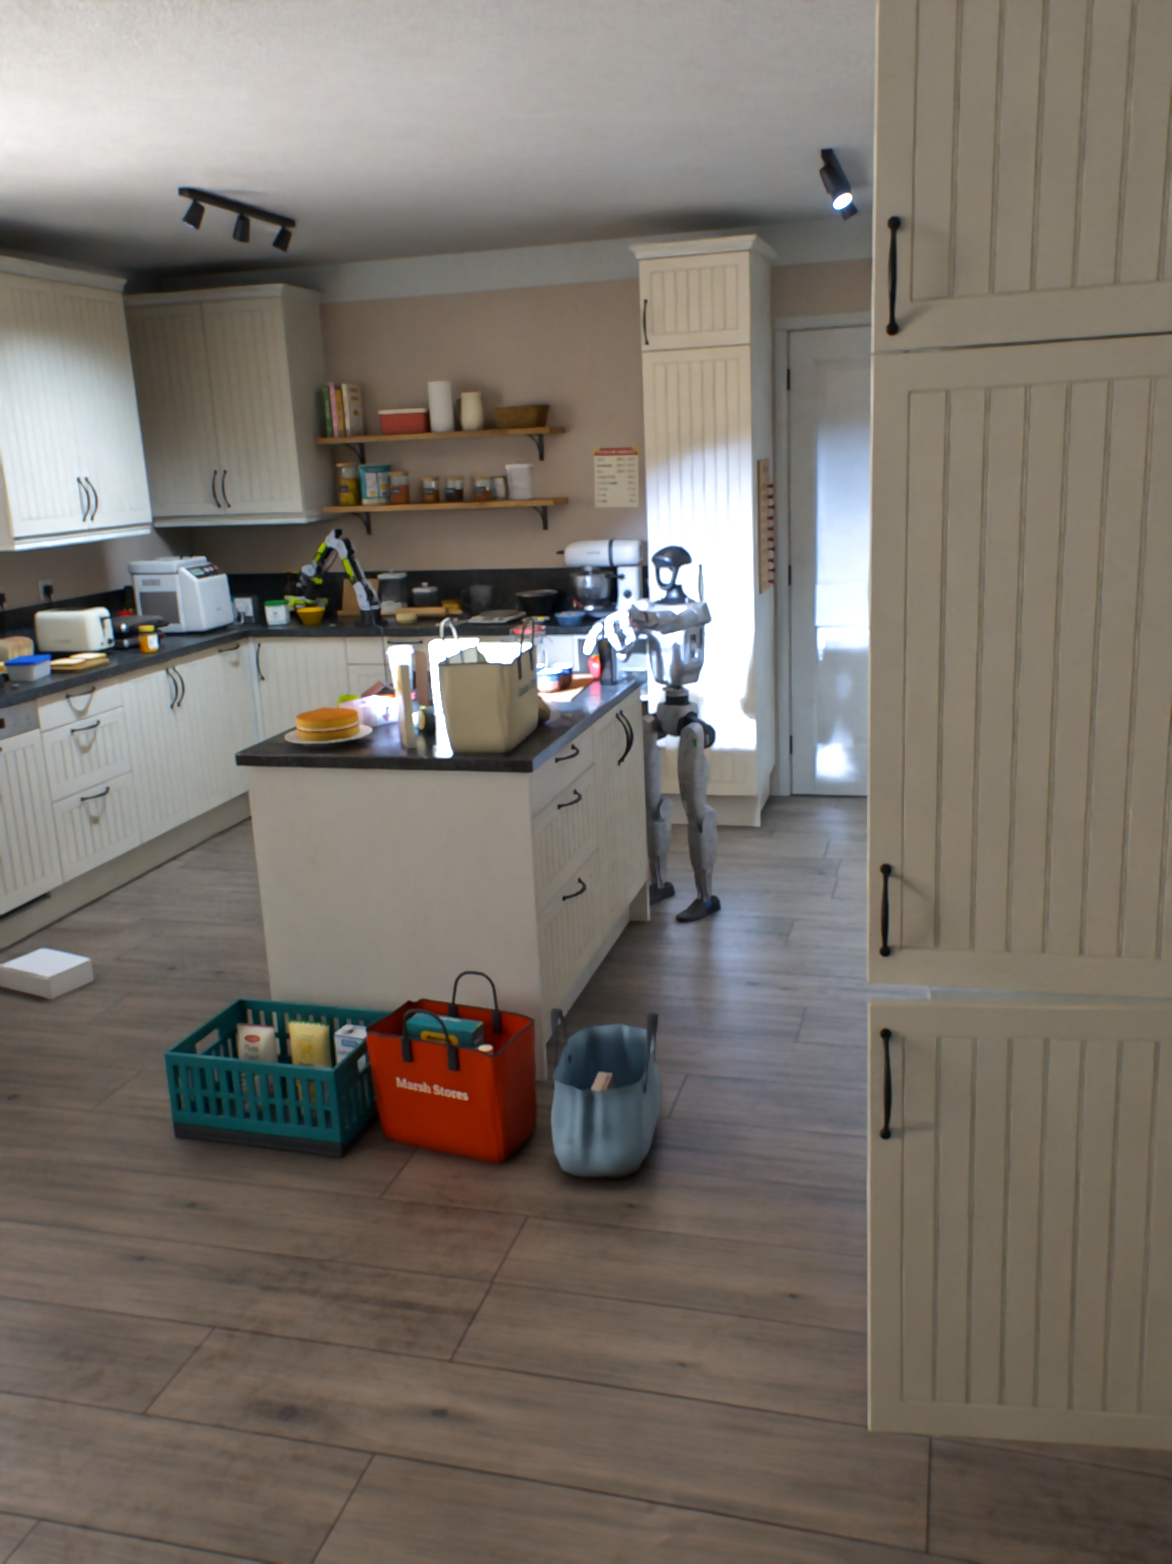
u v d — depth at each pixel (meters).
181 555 6.077
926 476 1.774
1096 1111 1.905
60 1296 2.780
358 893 3.606
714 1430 2.315
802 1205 2.966
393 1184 3.128
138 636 5.732
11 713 4.703
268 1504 2.206
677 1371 2.462
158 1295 2.764
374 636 6.045
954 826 1.881
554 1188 3.078
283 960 3.726
